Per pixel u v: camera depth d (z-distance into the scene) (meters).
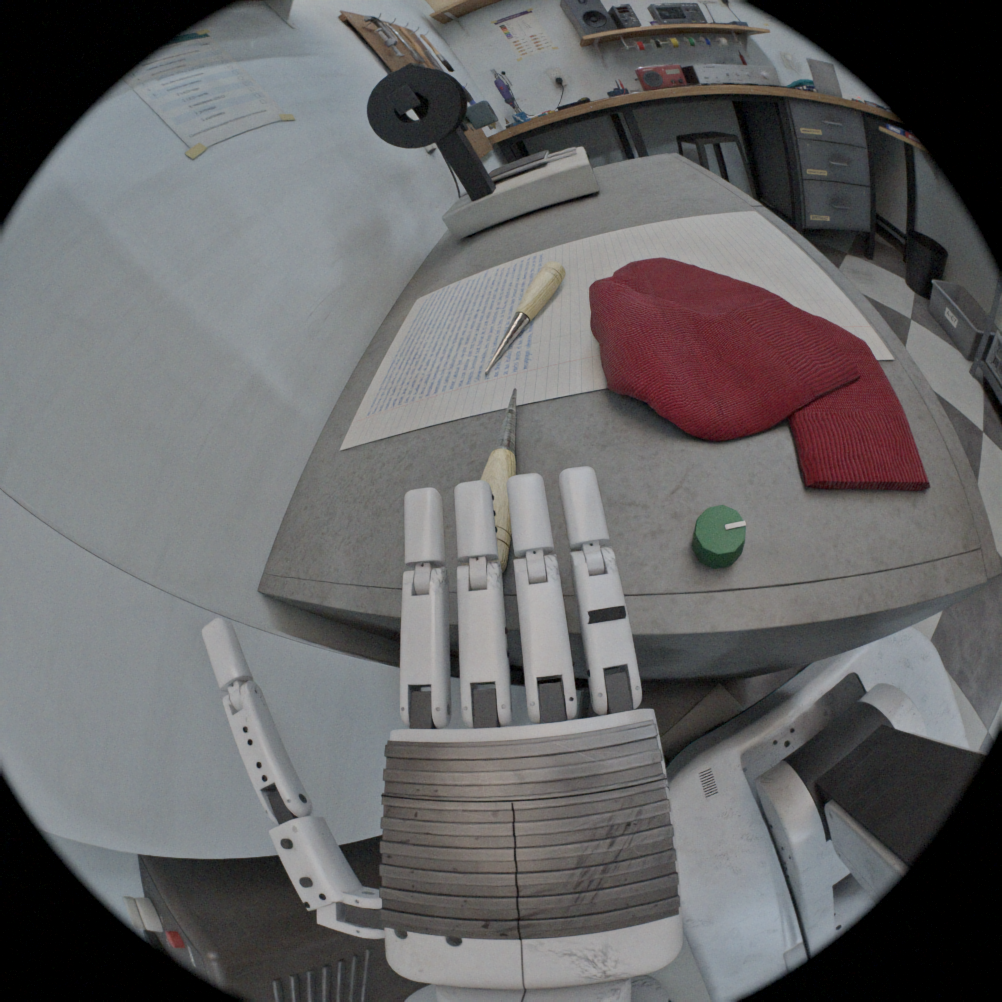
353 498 0.280
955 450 0.078
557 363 0.246
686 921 0.191
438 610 0.115
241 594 0.278
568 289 0.294
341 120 0.362
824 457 0.121
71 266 0.107
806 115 0.422
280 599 0.293
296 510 0.319
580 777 0.070
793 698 0.314
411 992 0.109
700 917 0.185
